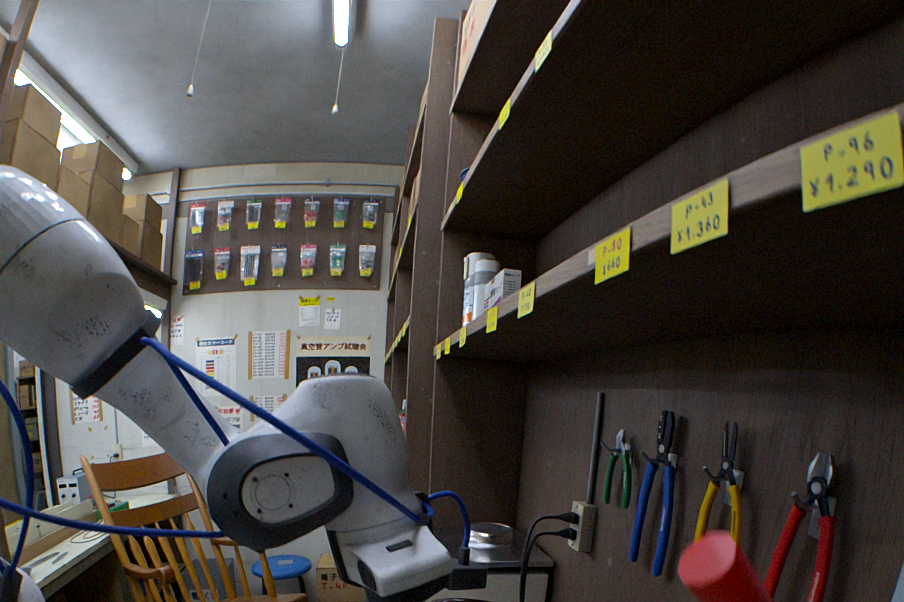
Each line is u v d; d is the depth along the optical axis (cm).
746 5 19.1
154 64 80.5
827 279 22.4
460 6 75.0
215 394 209.5
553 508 101.9
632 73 33.9
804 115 27.1
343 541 40.2
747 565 12.5
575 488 90.8
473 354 100.8
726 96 33.8
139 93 93.2
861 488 33.1
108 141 114.4
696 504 56.3
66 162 88.2
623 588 75.0
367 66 103.4
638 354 65.6
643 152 51.6
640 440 67.7
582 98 40.6
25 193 17.8
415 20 81.1
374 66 103.7
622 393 71.4
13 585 30.4
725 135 38.0
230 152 151.9
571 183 66.1
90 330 24.8
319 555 253.4
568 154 55.9
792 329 37.0
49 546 131.8
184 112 112.9
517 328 62.9
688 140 44.1
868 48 17.2
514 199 75.6
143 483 165.1
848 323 29.8
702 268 27.0
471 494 121.2
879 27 14.9
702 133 41.3
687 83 33.4
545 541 107.1
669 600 63.0
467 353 99.4
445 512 121.6
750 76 29.0
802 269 22.2
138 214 134.3
